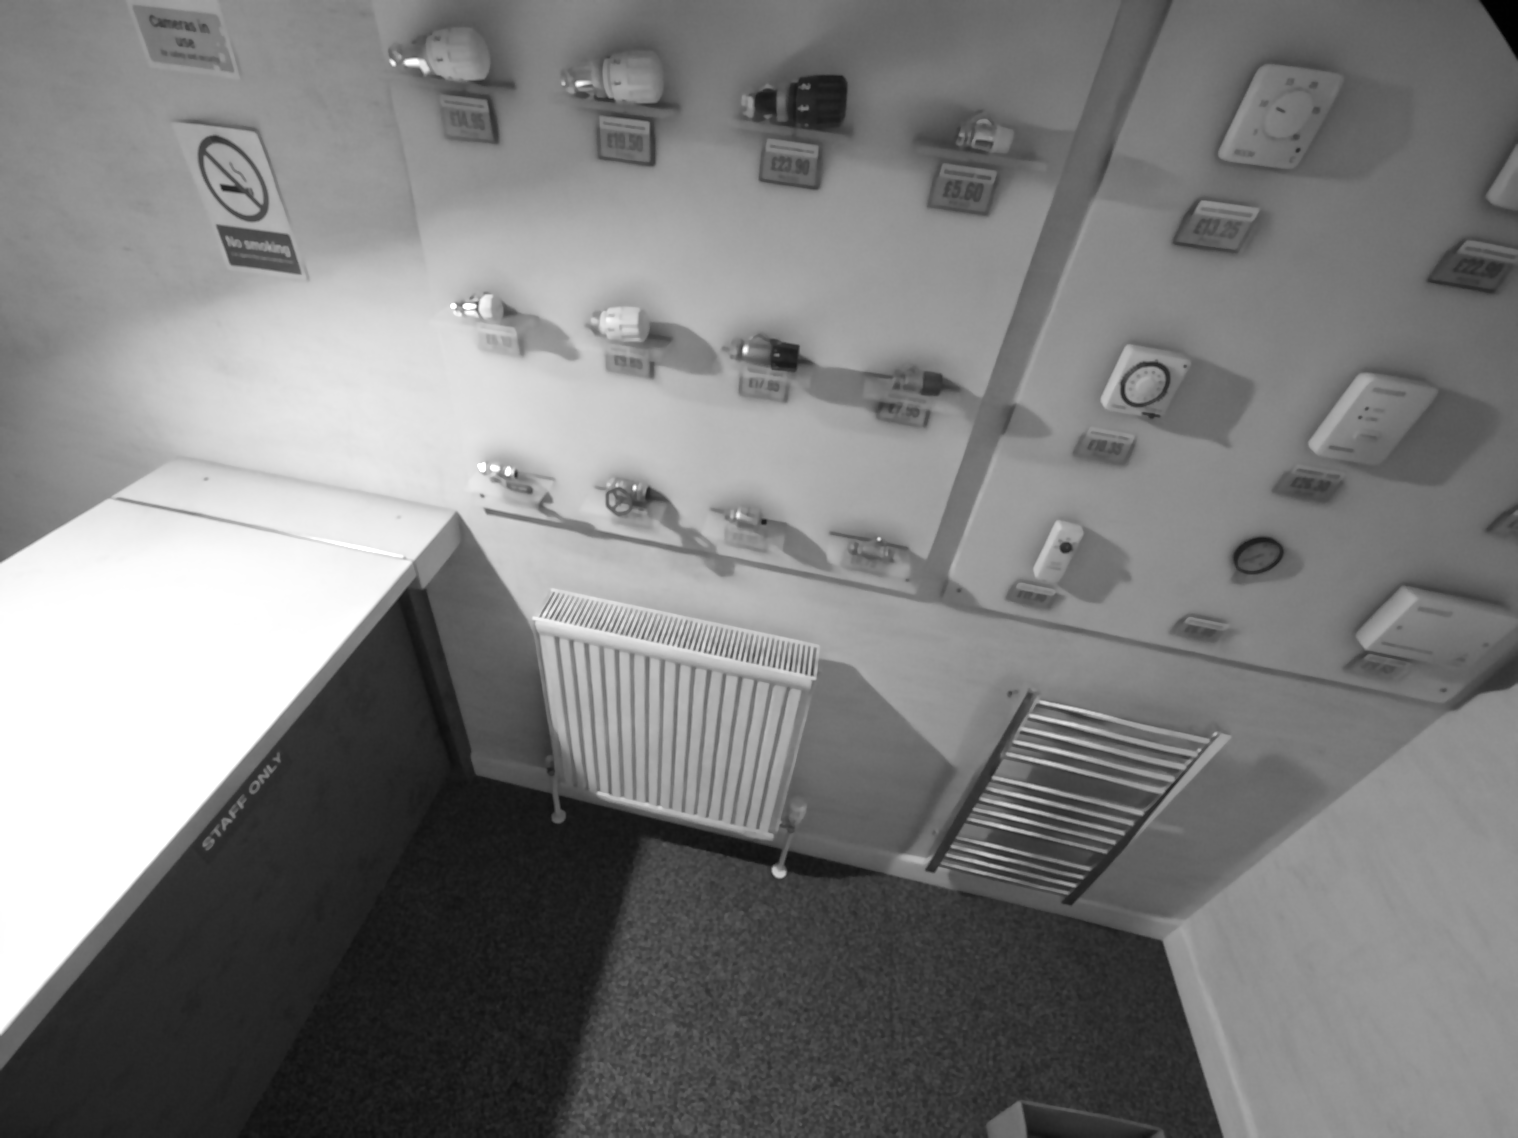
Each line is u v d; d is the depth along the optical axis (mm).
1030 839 1643
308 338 1156
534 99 843
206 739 904
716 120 817
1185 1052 1584
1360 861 1273
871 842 1795
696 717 1402
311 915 1347
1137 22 699
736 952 1663
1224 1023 1538
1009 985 1660
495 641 1581
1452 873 1107
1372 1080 1180
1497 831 1050
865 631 1324
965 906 1801
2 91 989
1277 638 1117
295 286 1098
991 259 851
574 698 1447
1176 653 1202
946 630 1280
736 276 931
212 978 1113
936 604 1245
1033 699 1252
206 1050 1130
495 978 1573
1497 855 1044
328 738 1300
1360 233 757
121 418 1367
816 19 737
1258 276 803
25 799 823
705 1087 1450
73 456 1469
